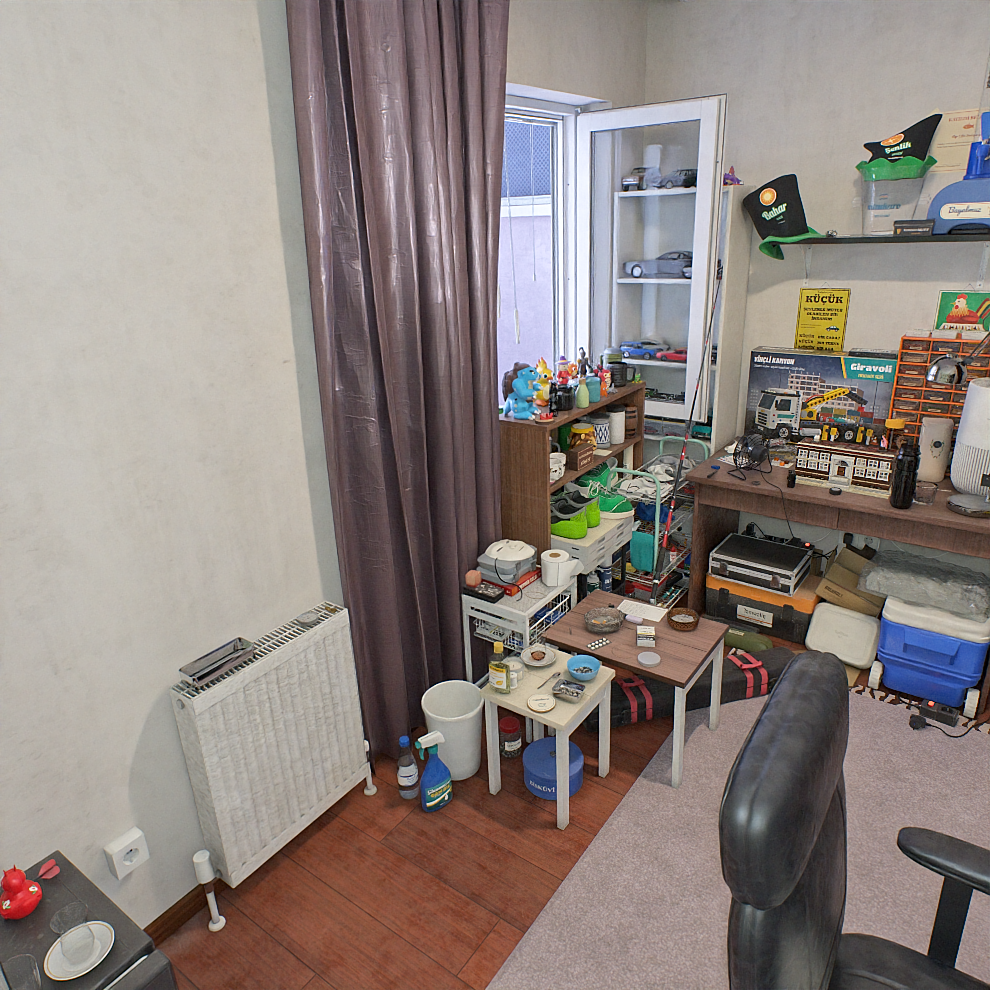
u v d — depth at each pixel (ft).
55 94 4.628
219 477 6.068
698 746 8.357
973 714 8.526
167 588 5.865
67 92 4.680
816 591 10.014
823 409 10.195
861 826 7.217
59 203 4.752
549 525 8.924
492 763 7.666
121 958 4.503
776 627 10.343
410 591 8.041
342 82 6.193
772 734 3.430
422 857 7.102
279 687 6.431
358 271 6.432
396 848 7.215
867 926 6.237
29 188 4.602
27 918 4.796
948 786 7.660
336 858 7.135
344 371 6.812
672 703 8.802
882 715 8.734
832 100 9.388
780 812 3.079
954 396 9.424
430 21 6.644
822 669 3.879
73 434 5.072
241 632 6.535
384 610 7.636
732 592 10.561
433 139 6.814
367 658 7.886
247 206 5.837
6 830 5.194
